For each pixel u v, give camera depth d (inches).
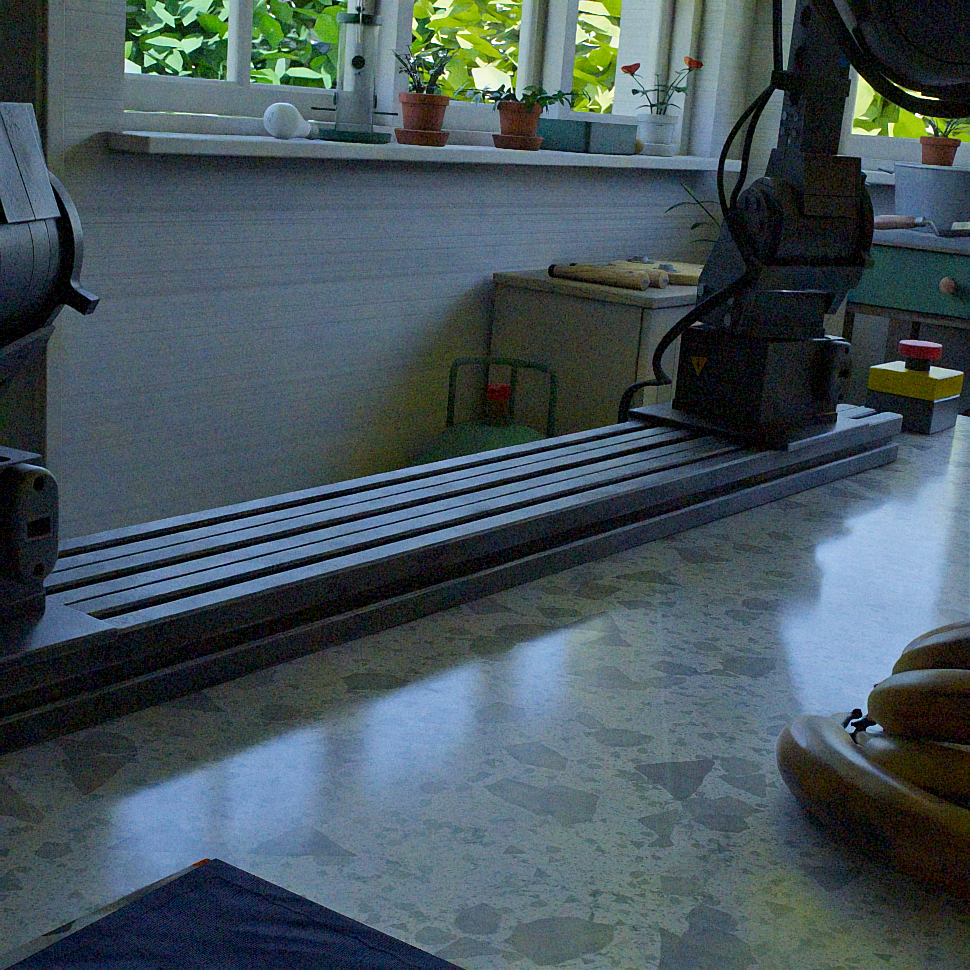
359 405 103.32
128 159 82.74
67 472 83.87
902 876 21.21
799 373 43.54
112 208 82.56
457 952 18.46
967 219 113.89
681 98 135.18
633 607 32.21
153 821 21.19
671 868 20.96
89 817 21.15
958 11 17.14
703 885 20.55
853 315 118.54
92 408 84.36
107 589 26.02
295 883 19.80
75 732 23.90
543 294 109.41
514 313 111.26
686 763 24.48
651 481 36.94
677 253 135.00
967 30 17.11
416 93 99.30
